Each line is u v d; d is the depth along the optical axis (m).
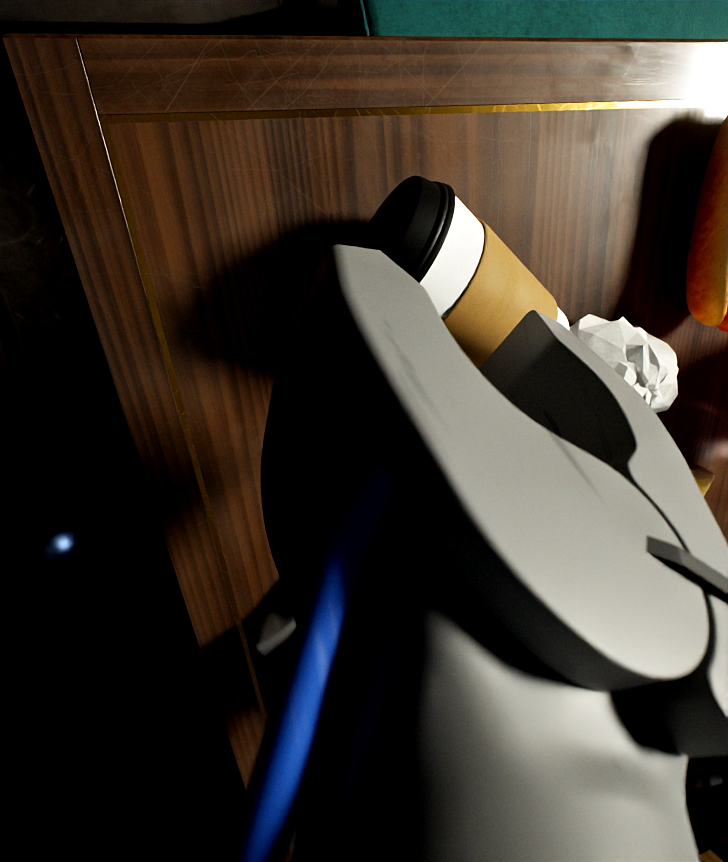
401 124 0.209
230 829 1.459
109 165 0.186
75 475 0.948
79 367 0.879
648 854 0.056
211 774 1.352
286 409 0.124
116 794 1.284
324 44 0.191
